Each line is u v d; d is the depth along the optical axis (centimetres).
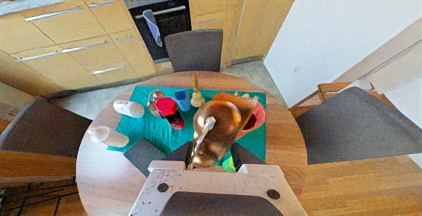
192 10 98.9
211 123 7.7
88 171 49.1
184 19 106.4
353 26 71.4
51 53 111.5
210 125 8.4
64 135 62.9
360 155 44.0
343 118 44.2
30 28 96.0
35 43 105.9
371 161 107.2
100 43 109.2
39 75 134.5
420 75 96.8
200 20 106.2
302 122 57.5
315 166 110.3
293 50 113.0
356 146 44.0
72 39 106.7
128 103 47.7
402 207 94.2
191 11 99.5
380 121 37.2
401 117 34.6
